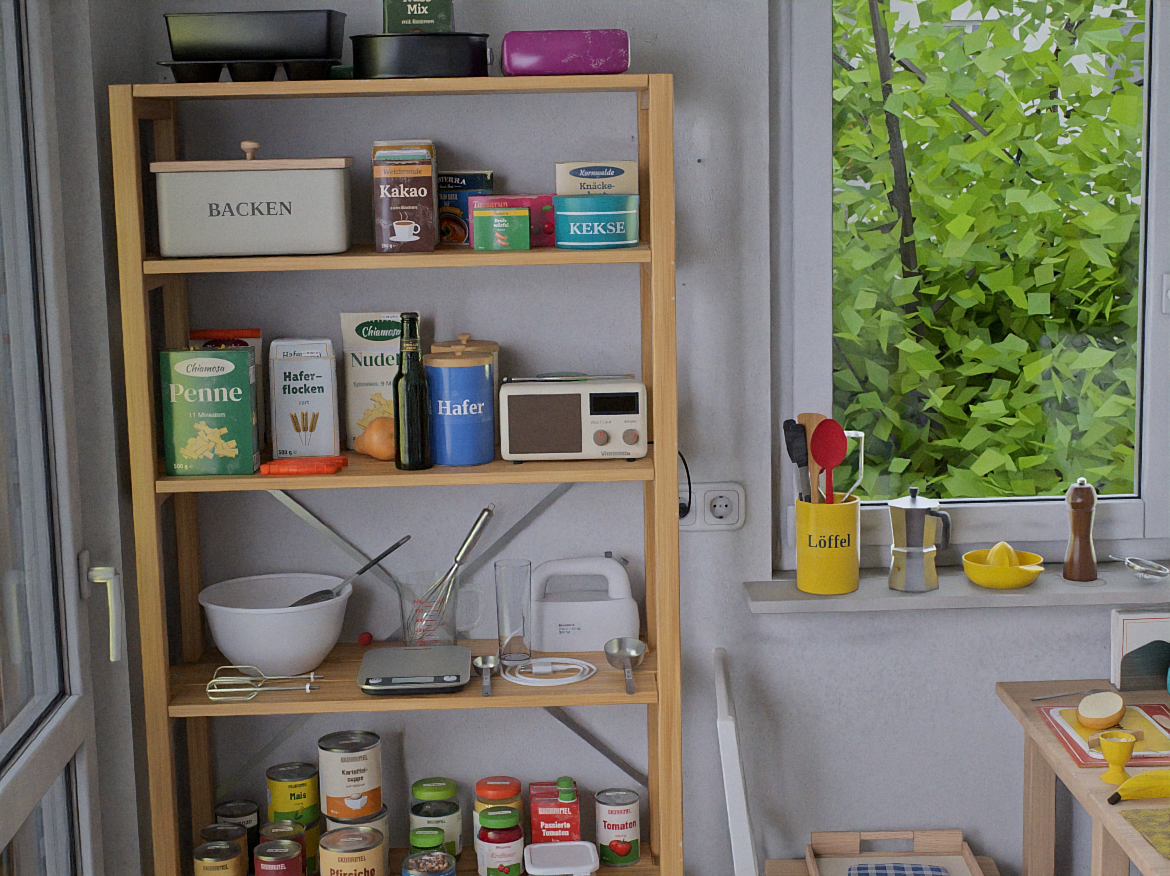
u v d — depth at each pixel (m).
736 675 3.233
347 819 3.032
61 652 2.708
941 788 3.275
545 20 3.055
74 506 2.702
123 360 2.851
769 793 3.267
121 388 2.832
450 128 3.077
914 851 3.202
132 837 2.872
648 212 3.055
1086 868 3.305
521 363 3.140
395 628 3.203
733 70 3.076
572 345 3.137
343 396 3.140
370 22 3.047
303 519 3.170
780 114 3.150
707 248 3.119
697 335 3.141
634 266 3.120
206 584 3.182
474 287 3.118
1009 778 3.276
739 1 3.059
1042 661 3.245
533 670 2.960
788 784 3.266
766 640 3.225
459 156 3.084
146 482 2.789
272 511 3.166
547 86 2.718
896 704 3.249
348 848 2.926
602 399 2.848
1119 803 2.640
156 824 2.870
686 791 3.263
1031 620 3.233
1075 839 3.297
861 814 3.278
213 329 3.024
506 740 3.239
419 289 3.116
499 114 3.076
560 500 3.177
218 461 2.824
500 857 3.036
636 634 3.109
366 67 2.762
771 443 3.236
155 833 2.872
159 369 3.119
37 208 2.615
